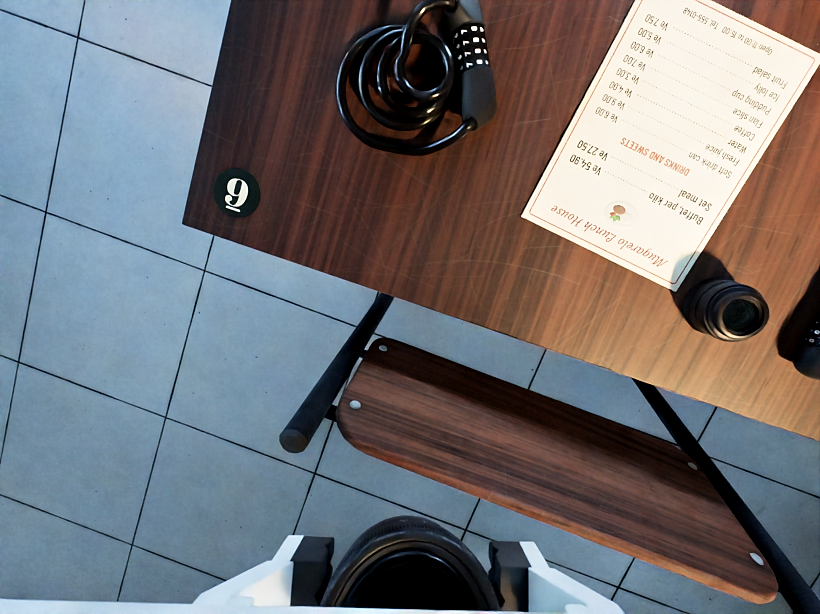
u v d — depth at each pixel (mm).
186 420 1232
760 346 331
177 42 1052
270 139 334
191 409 1224
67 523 1327
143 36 1056
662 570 1193
